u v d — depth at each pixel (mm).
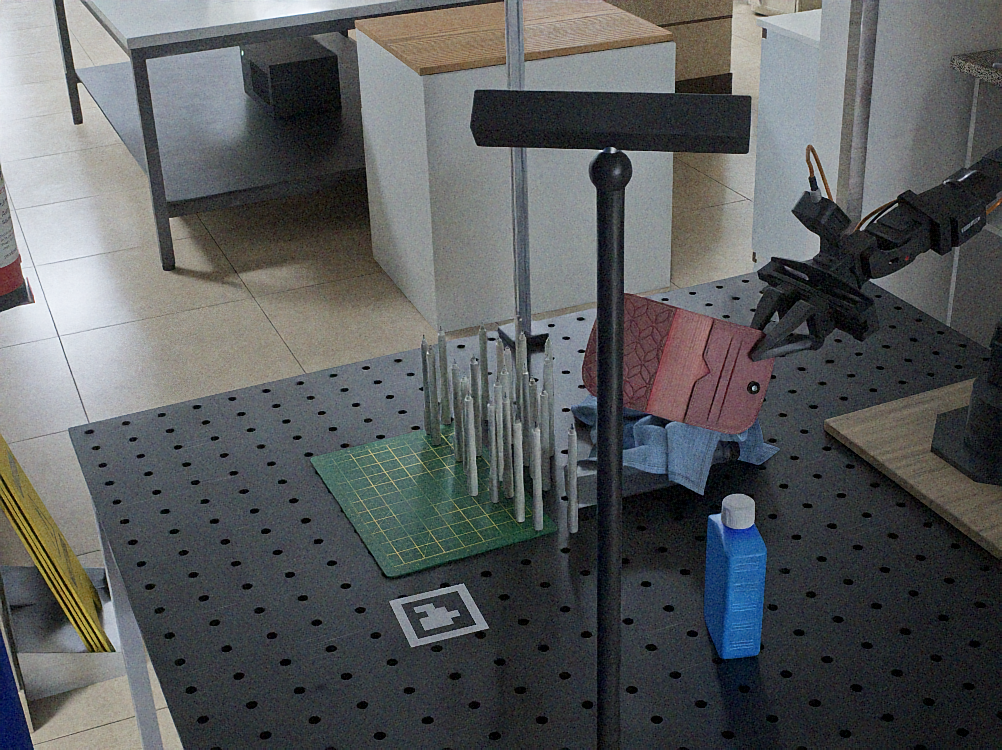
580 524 1699
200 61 6034
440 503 1748
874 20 3067
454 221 3950
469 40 3977
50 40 7471
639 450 1750
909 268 3417
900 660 1452
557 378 2037
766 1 7257
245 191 4574
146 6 4582
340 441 1897
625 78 3958
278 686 1452
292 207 5059
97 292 4446
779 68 3794
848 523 1680
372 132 4305
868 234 1465
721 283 2314
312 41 5422
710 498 1740
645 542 1661
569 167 4013
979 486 1711
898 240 1471
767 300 1458
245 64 5464
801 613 1529
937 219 1475
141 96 4304
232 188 4576
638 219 4175
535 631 1519
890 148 3237
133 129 5195
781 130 3851
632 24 4081
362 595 1587
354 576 1620
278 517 1736
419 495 1766
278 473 1829
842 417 1874
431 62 3782
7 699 1600
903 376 2005
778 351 1437
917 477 1735
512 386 1837
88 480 1829
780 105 3829
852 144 3185
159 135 5116
